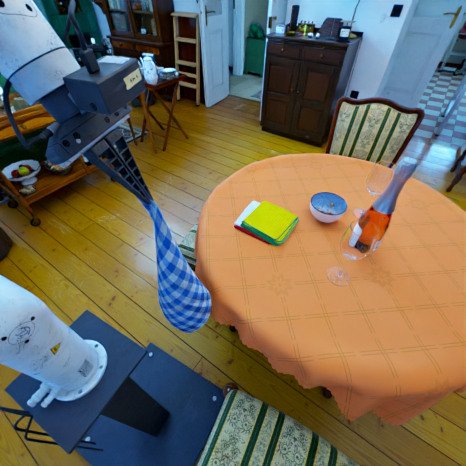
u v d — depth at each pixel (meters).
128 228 1.978
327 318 0.666
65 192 2.299
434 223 0.913
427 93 4.093
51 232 1.950
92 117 0.319
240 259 0.802
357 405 0.606
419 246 0.838
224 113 3.546
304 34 2.368
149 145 2.907
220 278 0.748
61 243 1.871
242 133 3.115
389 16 2.195
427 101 3.848
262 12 4.571
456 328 0.646
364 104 1.421
